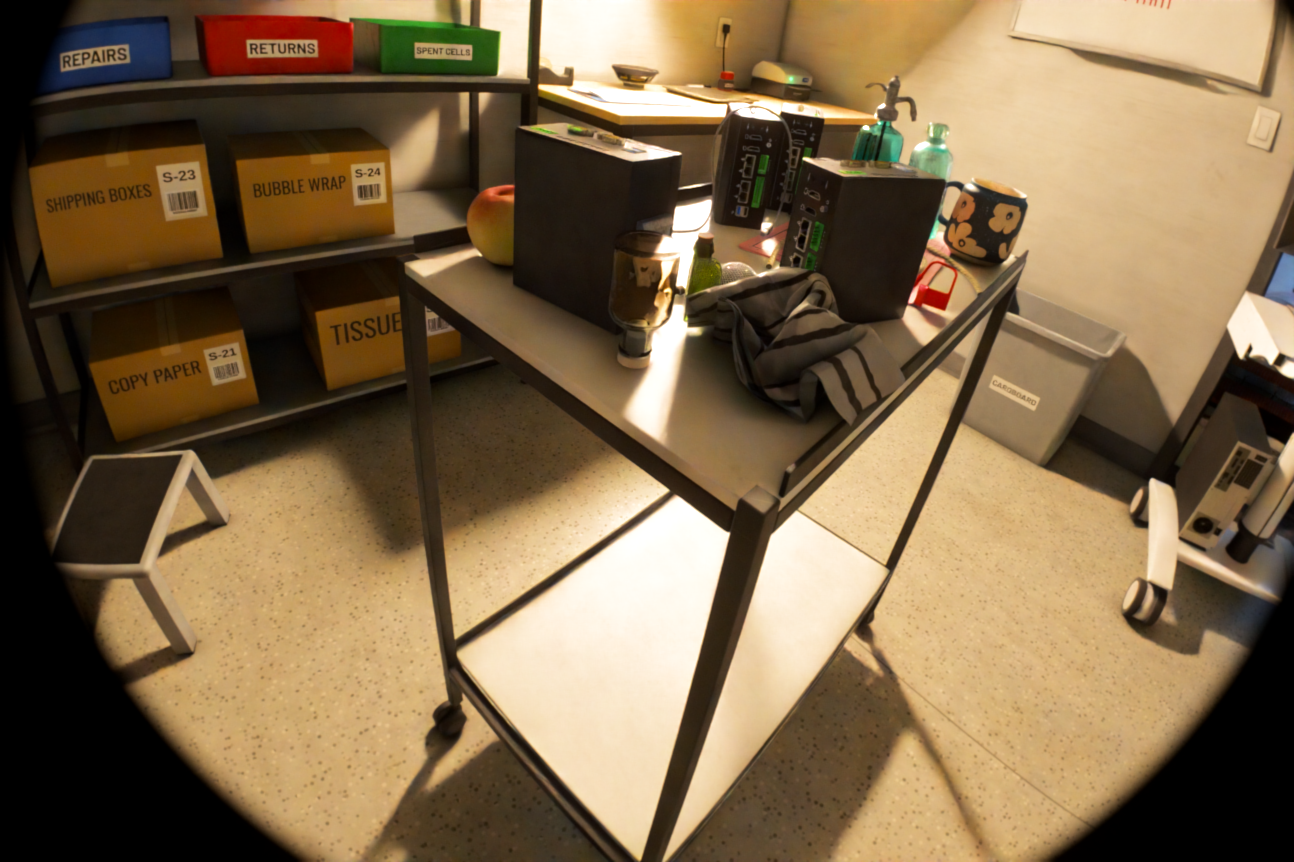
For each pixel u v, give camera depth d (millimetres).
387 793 822
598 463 1612
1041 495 1708
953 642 1221
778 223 858
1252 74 1396
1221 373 1607
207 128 1383
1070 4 1737
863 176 497
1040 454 1826
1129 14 1616
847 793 919
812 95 2571
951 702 1090
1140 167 1699
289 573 1155
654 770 764
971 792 923
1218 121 1507
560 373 437
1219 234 1564
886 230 536
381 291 1548
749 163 790
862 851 829
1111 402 1888
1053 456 1899
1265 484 1222
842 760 973
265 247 1283
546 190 494
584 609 990
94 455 1144
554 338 480
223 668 939
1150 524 1436
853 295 556
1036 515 1625
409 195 1767
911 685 1120
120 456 1069
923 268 735
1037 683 1134
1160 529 1363
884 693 1101
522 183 509
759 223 813
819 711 1057
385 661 1028
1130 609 1268
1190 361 1682
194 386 1287
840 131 2176
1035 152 1936
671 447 377
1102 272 1845
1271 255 1453
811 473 375
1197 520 1305
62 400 1343
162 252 1141
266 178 1228
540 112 2003
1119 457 1889
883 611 1284
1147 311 1759
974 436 1957
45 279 1027
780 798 905
